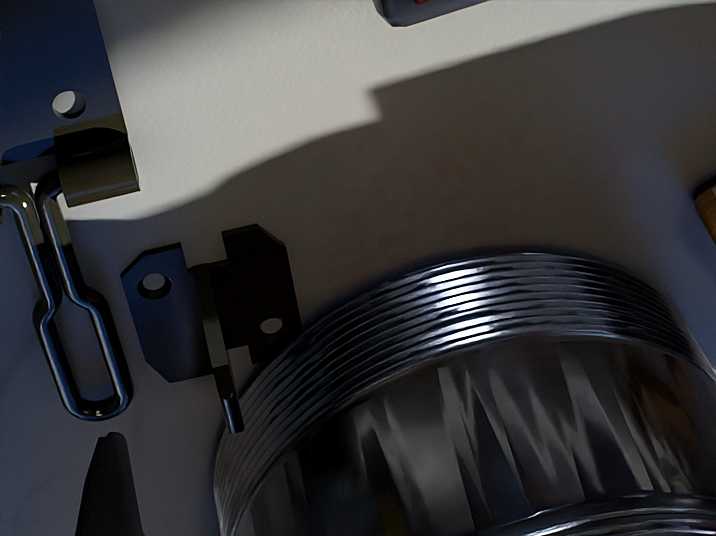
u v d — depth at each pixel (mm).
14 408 310
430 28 271
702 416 284
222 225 291
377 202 295
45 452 320
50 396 310
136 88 267
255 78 271
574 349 285
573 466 263
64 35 255
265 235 293
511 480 262
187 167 280
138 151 276
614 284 311
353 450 280
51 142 269
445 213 300
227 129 277
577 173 300
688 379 293
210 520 345
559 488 260
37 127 266
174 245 291
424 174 293
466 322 292
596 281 306
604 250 315
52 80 260
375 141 285
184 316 302
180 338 305
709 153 304
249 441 307
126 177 267
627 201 308
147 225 287
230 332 307
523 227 307
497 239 307
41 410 312
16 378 305
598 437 269
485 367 281
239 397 321
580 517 256
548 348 285
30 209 271
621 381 281
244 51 267
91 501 166
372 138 285
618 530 255
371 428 281
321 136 282
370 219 297
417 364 287
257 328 308
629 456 266
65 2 251
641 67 287
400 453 274
